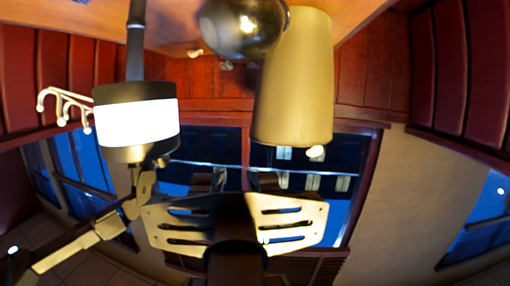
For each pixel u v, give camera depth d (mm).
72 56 483
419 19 417
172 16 307
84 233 181
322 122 335
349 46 601
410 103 619
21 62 261
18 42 222
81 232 181
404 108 633
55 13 143
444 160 660
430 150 666
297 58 292
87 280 1178
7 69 215
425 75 480
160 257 1285
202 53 630
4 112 241
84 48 530
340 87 665
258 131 350
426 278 976
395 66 584
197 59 717
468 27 219
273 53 310
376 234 875
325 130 349
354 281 1047
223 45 218
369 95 651
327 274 988
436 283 995
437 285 1006
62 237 163
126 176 1027
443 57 361
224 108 766
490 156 220
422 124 546
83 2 147
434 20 344
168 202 110
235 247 83
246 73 710
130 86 123
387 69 597
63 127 516
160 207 110
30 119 353
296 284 1059
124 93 122
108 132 129
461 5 210
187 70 740
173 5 259
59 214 1686
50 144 1210
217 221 111
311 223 127
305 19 275
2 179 1164
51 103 440
